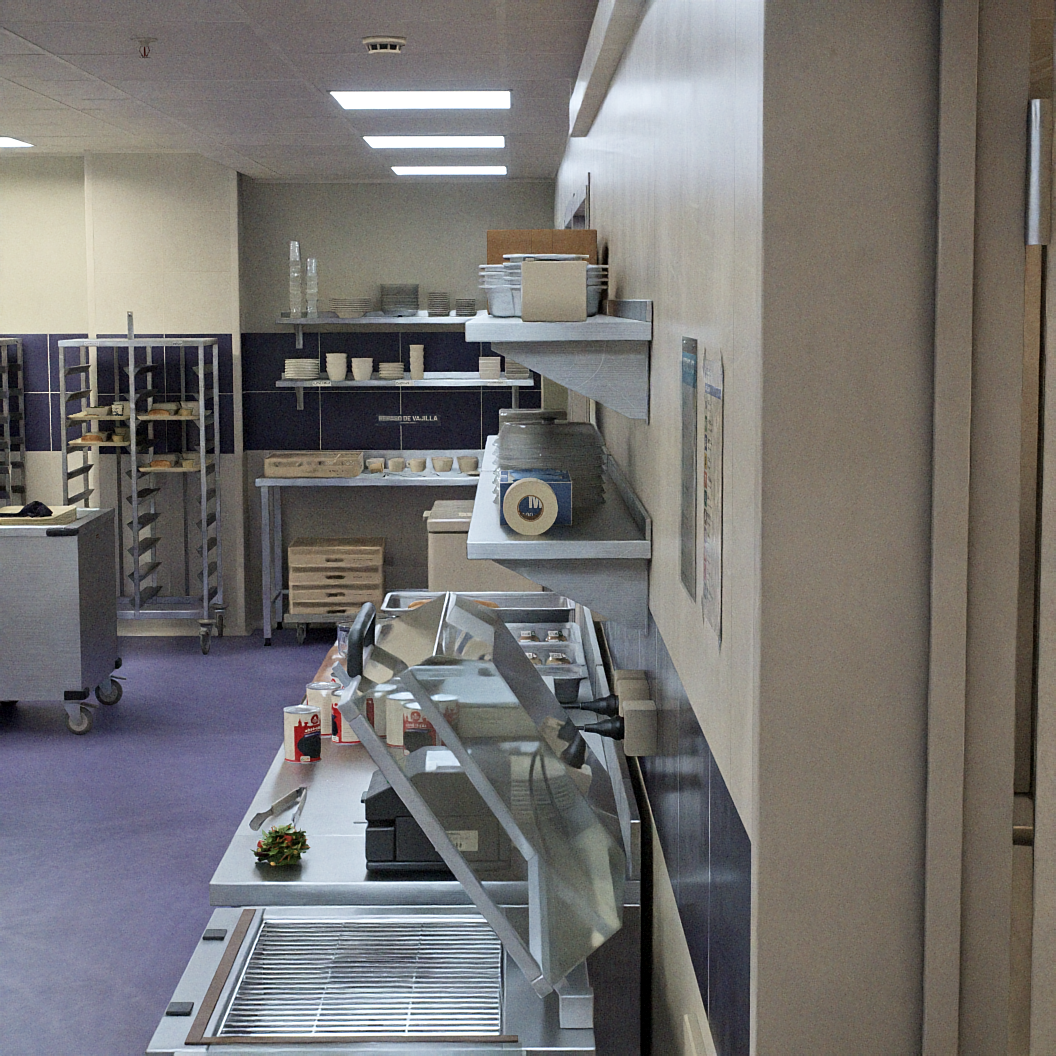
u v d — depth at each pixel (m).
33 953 5.885
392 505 11.655
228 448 11.376
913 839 1.808
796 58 1.736
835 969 1.821
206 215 11.239
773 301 1.757
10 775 8.095
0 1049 5.131
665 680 3.072
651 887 3.413
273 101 6.973
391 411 11.598
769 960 1.820
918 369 1.764
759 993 1.823
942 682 1.781
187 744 8.648
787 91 1.739
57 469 11.625
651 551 3.377
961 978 1.822
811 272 1.755
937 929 1.805
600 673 4.670
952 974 1.809
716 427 2.256
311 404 11.592
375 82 6.376
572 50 5.575
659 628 3.196
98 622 9.104
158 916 6.234
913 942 1.818
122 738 8.771
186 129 8.101
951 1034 1.815
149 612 10.841
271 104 7.080
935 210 1.750
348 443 11.616
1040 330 7.565
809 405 1.767
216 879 3.382
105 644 9.257
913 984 1.822
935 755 1.788
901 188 1.748
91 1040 5.191
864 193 1.748
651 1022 3.428
